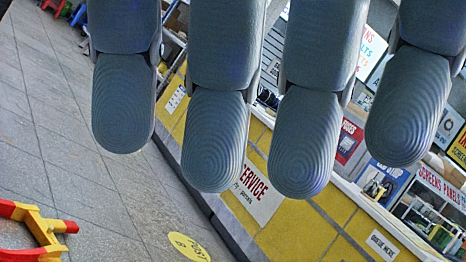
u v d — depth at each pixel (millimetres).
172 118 5452
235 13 105
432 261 2807
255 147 4277
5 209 2413
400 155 87
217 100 113
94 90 113
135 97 112
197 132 114
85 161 3823
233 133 114
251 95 116
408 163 88
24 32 6396
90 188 3439
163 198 4187
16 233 2378
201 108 114
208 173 113
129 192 3833
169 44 7386
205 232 4078
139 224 3422
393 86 87
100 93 112
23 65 5033
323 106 104
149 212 3727
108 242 2913
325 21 97
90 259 2615
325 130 104
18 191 2755
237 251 4000
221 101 113
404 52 87
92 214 3106
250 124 4457
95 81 113
